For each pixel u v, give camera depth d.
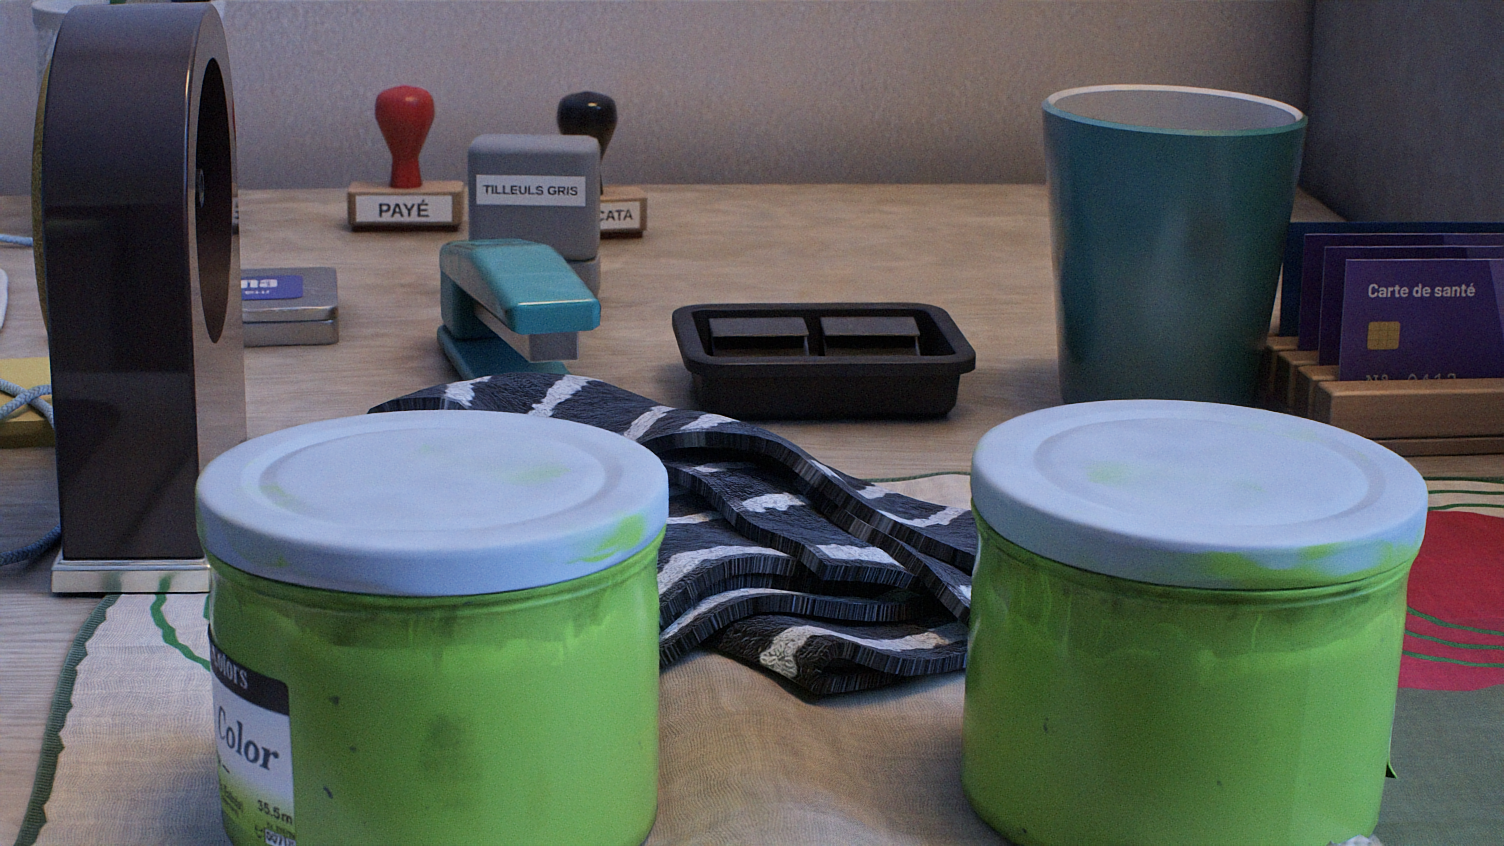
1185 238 0.816
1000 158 1.244
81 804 0.577
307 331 0.937
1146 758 0.533
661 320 0.975
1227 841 0.537
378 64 1.206
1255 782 0.533
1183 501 0.534
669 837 0.560
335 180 1.223
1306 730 0.532
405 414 0.587
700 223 1.129
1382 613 0.536
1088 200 0.825
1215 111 0.873
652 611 0.545
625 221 1.095
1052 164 0.838
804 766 0.581
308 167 1.220
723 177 1.237
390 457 0.556
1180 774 0.532
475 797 0.521
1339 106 1.183
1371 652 0.536
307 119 1.212
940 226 1.130
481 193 0.974
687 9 1.208
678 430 0.702
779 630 0.628
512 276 0.839
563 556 0.511
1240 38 1.232
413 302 0.997
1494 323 0.838
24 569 0.720
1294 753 0.533
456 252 0.896
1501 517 0.773
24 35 1.187
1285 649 0.524
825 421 0.857
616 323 0.970
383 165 1.222
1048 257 1.079
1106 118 0.876
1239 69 1.238
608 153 1.229
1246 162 0.807
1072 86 1.235
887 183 1.244
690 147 1.231
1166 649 0.524
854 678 0.631
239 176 1.219
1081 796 0.542
